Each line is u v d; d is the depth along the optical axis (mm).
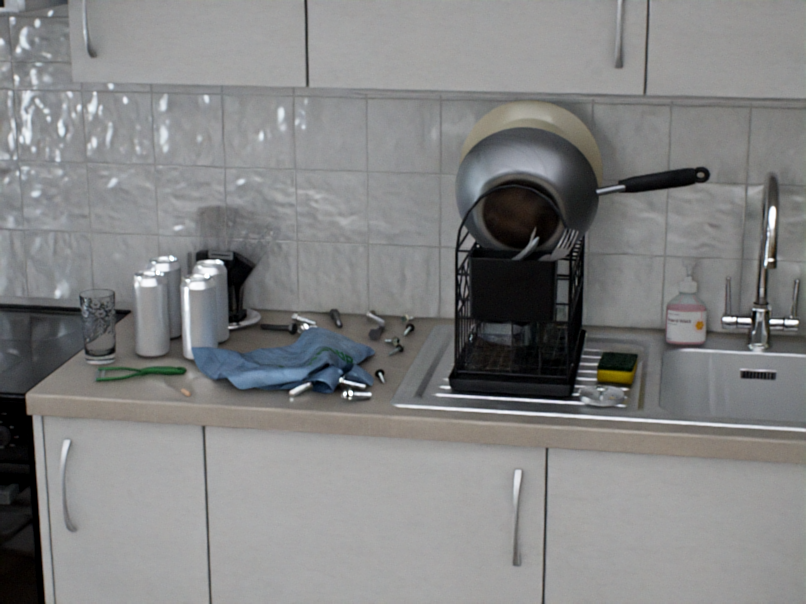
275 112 3104
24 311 3270
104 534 2771
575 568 2621
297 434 2650
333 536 2689
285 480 2677
